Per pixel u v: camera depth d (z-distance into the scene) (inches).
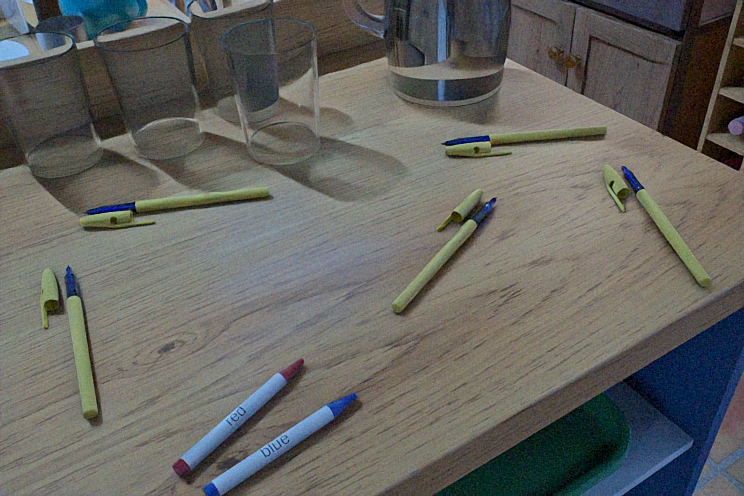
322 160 23.05
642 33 58.86
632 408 27.09
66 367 16.23
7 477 13.94
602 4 62.47
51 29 45.77
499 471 24.52
